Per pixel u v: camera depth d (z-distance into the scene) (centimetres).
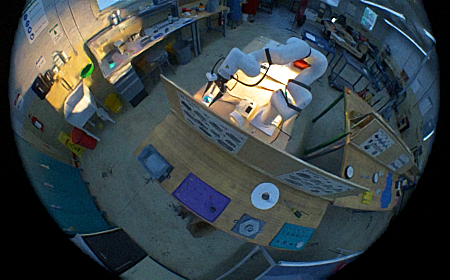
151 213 85.5
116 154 129.1
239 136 51.1
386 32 263.9
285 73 118.8
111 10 114.7
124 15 142.2
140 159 59.9
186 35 299.6
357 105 94.4
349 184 25.6
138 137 153.9
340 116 182.0
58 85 70.8
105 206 65.4
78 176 64.2
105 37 115.4
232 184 59.6
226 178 62.0
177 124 83.3
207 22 331.0
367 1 206.9
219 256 51.3
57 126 69.8
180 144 74.3
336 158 131.1
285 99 58.3
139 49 145.5
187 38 298.7
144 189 106.6
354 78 264.2
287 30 411.3
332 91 224.4
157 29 185.4
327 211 75.7
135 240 44.0
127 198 90.1
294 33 401.3
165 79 62.6
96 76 141.7
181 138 77.0
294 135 165.6
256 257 46.8
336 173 114.4
